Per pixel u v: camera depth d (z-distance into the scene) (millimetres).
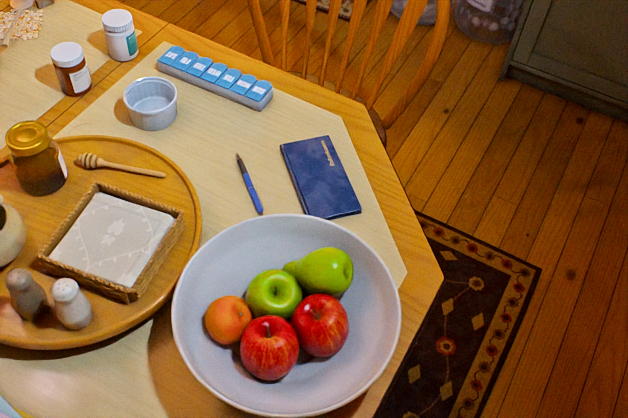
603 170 2158
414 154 2160
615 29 2072
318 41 2495
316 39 2502
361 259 914
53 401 844
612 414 1648
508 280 1870
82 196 1002
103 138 1070
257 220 921
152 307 886
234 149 1127
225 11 2580
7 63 1232
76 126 1142
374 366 824
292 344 824
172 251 949
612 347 1763
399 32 1449
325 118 1184
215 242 899
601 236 1990
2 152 1098
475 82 2395
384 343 843
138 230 940
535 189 2093
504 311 1808
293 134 1156
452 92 2356
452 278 1865
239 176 1090
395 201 1075
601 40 2119
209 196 1061
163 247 923
